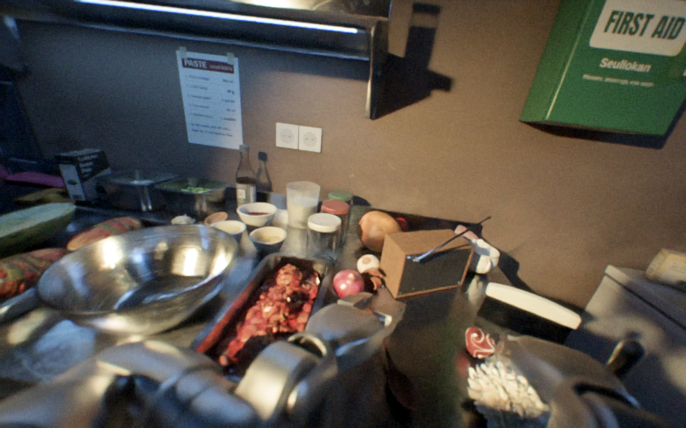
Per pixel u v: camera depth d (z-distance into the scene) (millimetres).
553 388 214
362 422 309
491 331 481
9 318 376
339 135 848
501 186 856
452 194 885
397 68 756
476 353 404
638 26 557
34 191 811
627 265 917
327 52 758
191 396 175
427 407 335
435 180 872
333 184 916
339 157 876
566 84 612
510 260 958
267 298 427
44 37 827
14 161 1010
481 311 511
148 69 831
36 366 323
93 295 404
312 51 761
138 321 327
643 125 628
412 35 721
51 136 961
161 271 503
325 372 202
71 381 161
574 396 186
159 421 166
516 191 857
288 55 773
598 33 569
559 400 196
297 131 849
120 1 583
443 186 877
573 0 609
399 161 860
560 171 818
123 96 874
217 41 777
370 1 422
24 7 762
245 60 791
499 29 695
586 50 583
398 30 720
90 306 389
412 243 535
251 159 913
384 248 575
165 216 761
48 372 318
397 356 403
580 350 911
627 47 573
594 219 866
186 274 520
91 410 146
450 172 856
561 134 777
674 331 653
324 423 234
